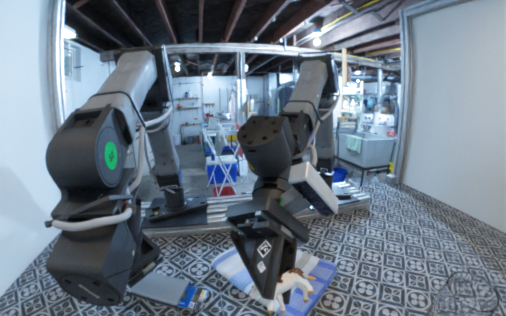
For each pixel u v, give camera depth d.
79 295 0.131
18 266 0.309
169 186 0.545
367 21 2.082
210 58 4.973
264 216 0.229
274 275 0.197
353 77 4.725
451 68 0.539
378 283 0.347
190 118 7.020
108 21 2.012
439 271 0.333
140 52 0.284
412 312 0.262
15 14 0.295
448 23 0.500
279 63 4.966
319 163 0.632
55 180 0.141
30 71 0.390
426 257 0.385
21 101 0.369
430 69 0.631
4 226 0.295
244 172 3.710
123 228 0.168
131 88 0.221
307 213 0.619
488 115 0.433
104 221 0.140
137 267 0.237
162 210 0.575
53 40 0.441
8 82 0.317
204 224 0.535
